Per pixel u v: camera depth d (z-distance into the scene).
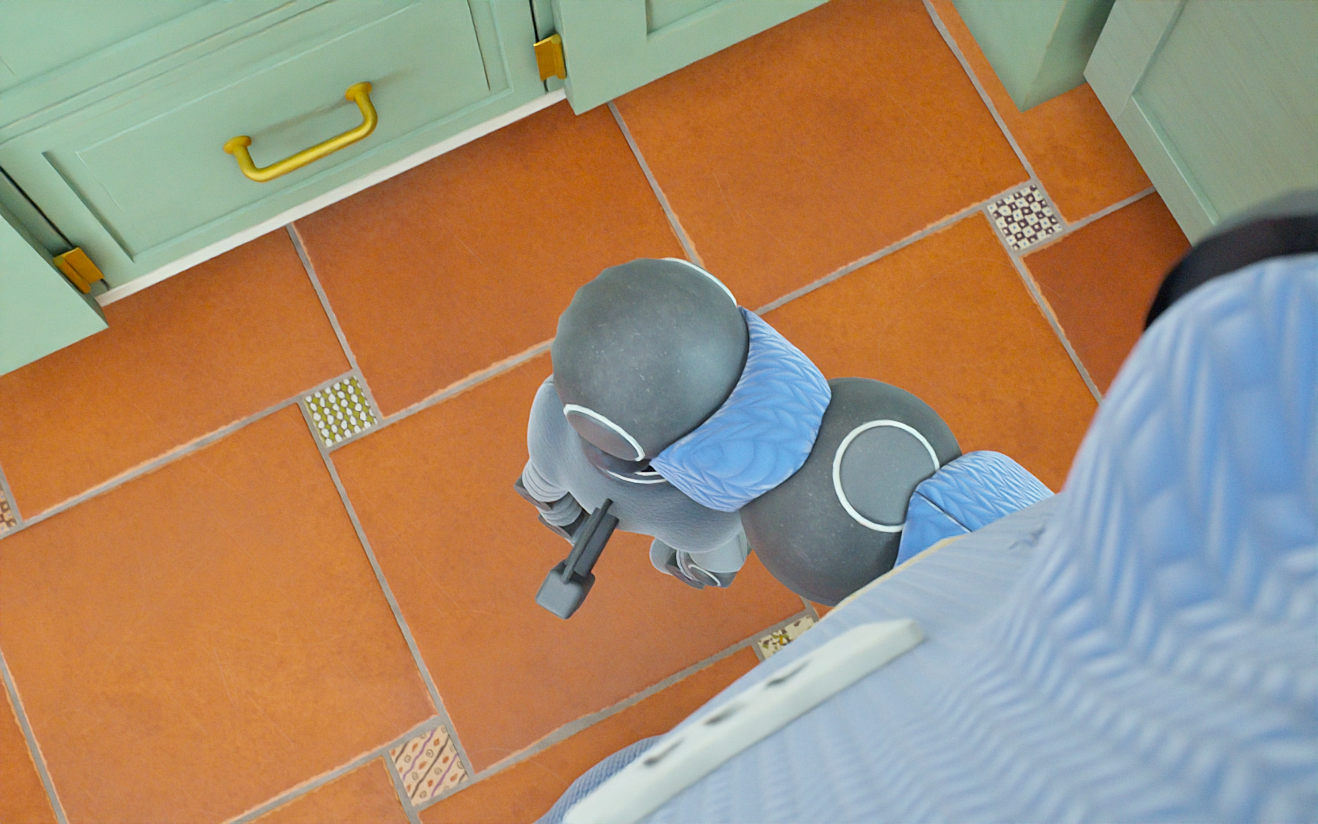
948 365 1.518
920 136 1.583
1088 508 0.213
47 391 1.512
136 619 1.452
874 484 0.623
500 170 1.574
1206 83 1.310
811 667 0.294
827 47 1.610
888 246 1.552
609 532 0.759
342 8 1.205
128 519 1.478
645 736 1.424
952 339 1.525
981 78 1.601
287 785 1.412
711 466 0.632
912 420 0.639
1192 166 1.392
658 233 1.555
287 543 1.471
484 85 1.397
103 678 1.438
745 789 0.242
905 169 1.574
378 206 1.563
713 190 1.568
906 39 1.613
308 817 1.404
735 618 1.452
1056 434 1.500
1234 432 0.190
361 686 1.436
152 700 1.432
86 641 1.447
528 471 0.831
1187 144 1.383
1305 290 0.194
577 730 1.427
